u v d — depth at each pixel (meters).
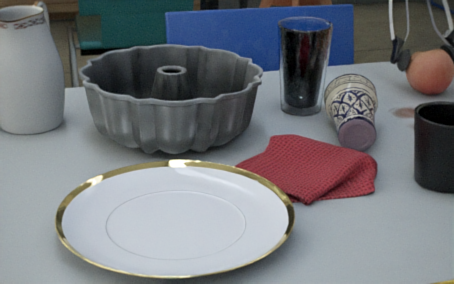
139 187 0.942
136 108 0.985
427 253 0.827
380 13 4.855
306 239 0.851
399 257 0.819
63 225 0.836
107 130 1.041
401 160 1.047
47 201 0.926
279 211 0.878
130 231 0.849
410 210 0.916
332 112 1.112
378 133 1.135
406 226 0.880
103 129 1.060
